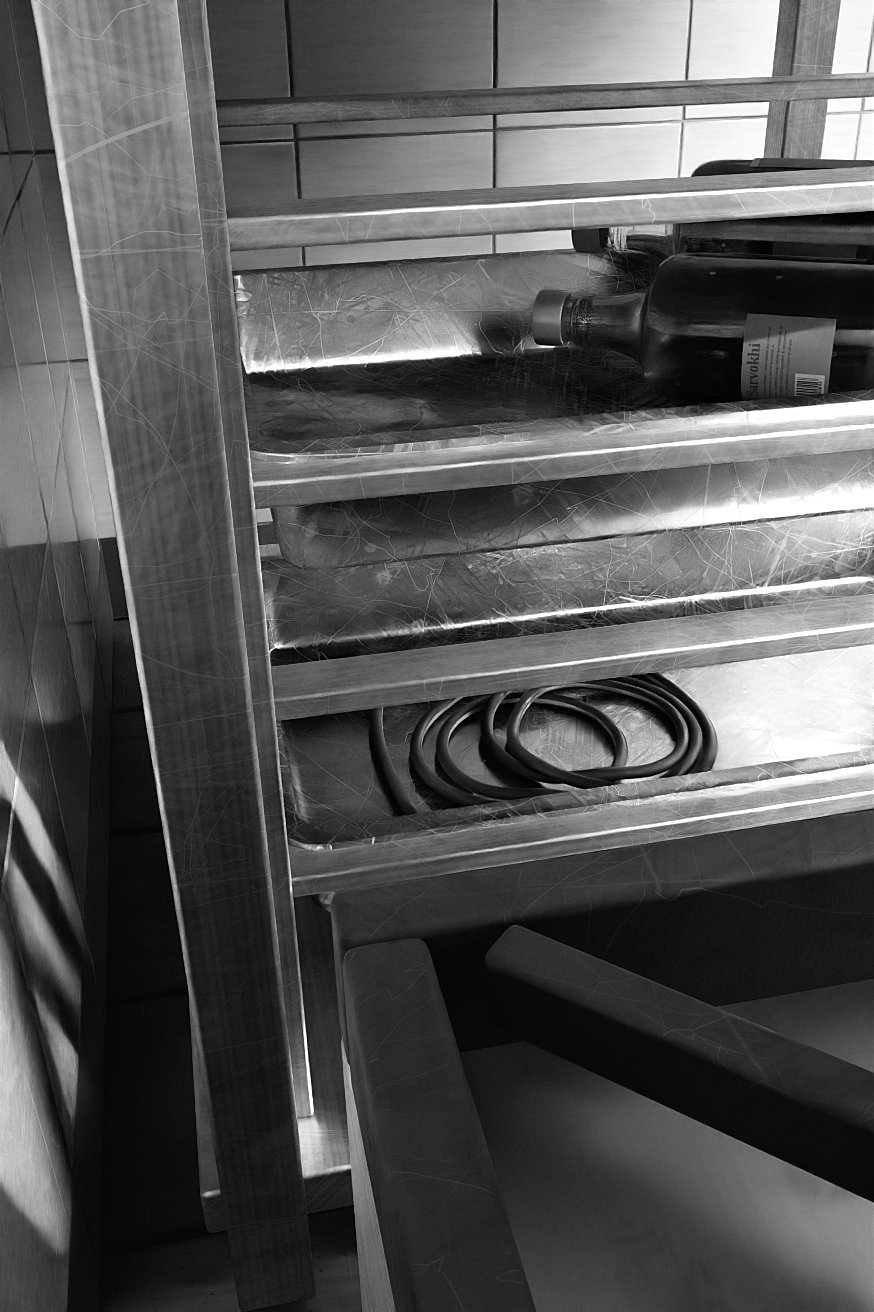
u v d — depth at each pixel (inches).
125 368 15.92
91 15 13.96
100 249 15.17
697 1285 11.13
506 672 22.23
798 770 25.93
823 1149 10.80
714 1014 11.47
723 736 31.49
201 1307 28.80
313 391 30.62
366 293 31.33
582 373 31.49
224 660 18.24
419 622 36.11
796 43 42.98
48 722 31.96
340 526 21.63
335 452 20.28
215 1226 24.48
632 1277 11.21
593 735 31.62
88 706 42.00
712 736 30.95
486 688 22.29
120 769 47.26
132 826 44.26
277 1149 23.50
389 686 21.87
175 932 39.58
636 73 50.73
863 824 13.83
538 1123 12.66
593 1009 11.64
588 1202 11.87
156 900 40.89
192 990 21.19
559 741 31.42
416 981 11.89
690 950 13.46
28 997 24.50
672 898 13.03
